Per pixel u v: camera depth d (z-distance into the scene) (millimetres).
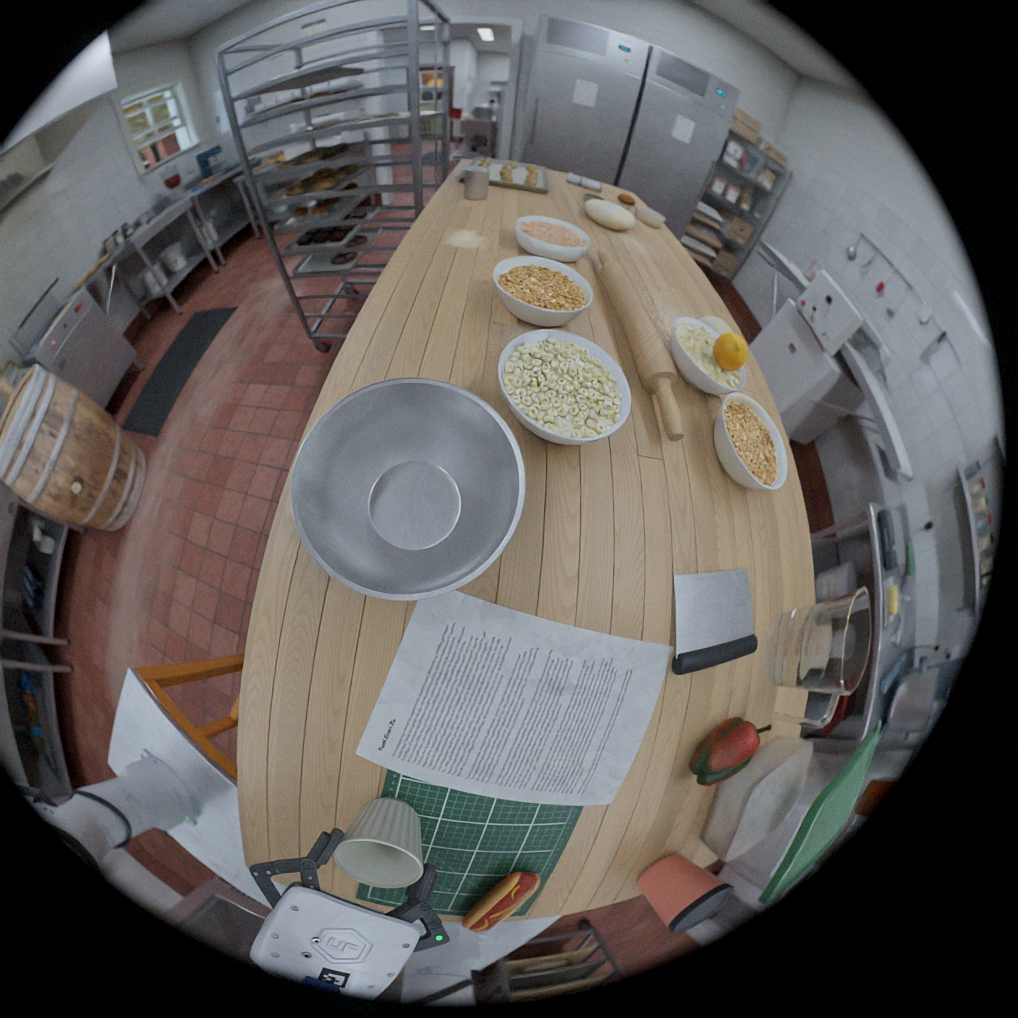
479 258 541
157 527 1122
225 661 578
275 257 1015
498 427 276
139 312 1787
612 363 345
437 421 326
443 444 333
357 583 215
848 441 948
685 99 706
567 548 306
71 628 714
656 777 175
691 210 1509
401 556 290
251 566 1096
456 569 260
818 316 771
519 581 291
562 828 154
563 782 186
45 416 510
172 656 851
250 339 1684
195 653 884
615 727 215
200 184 1544
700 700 216
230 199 2304
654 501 329
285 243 2323
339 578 211
